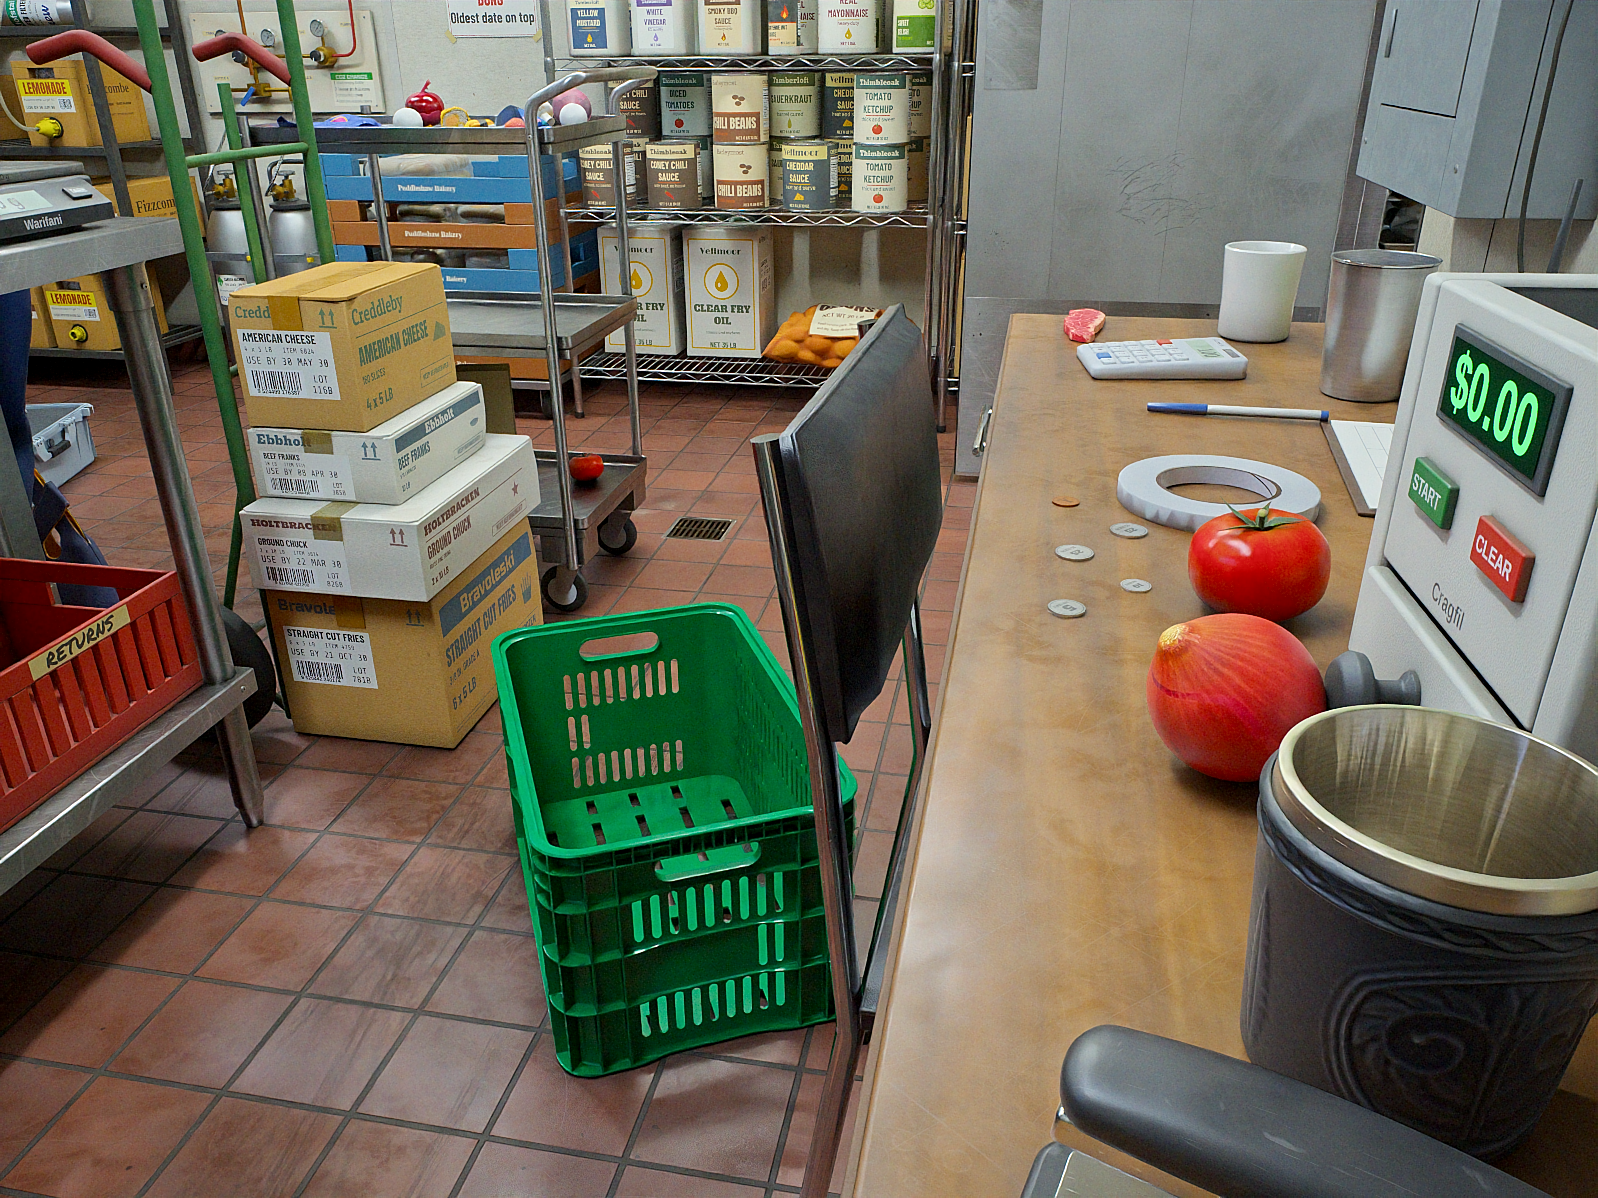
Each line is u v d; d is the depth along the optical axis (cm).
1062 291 290.4
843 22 316.3
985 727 56.3
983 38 271.0
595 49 331.4
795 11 319.1
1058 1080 37.0
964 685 60.0
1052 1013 39.6
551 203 351.3
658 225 371.4
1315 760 37.0
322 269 194.8
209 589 161.7
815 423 70.8
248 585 258.8
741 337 374.0
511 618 214.7
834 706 74.9
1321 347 125.8
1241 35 260.8
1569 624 38.4
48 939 155.8
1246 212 275.1
